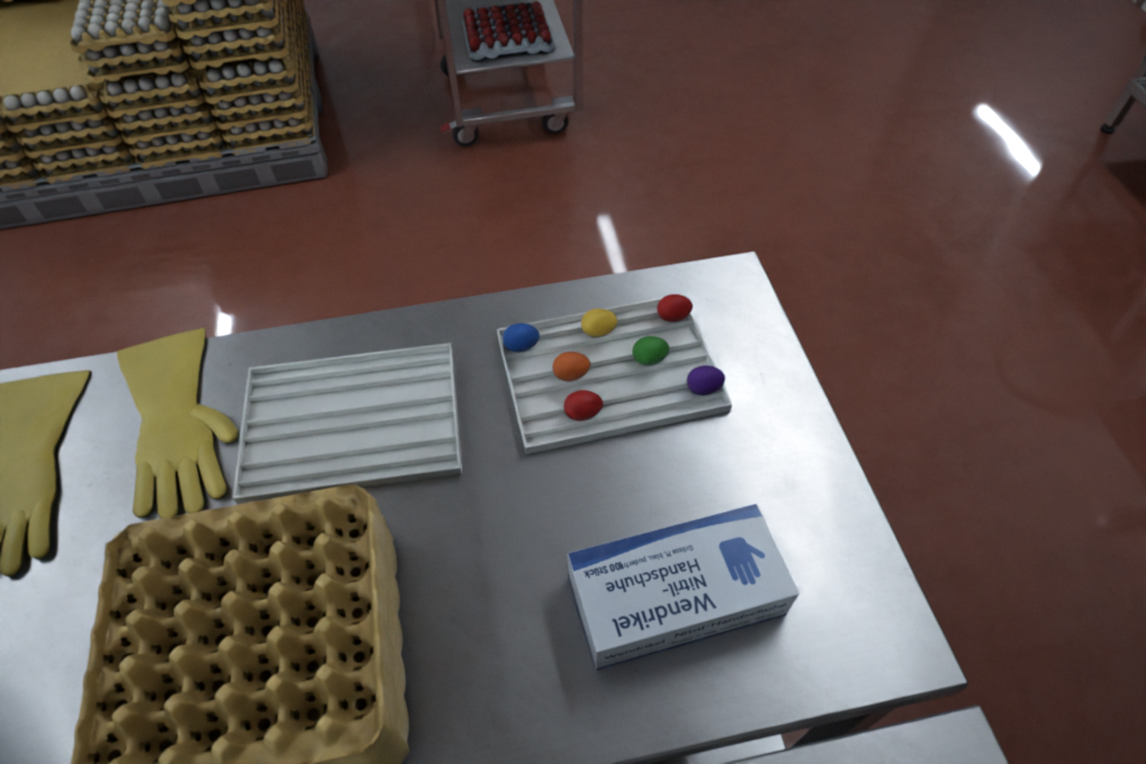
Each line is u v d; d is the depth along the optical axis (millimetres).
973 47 3227
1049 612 1805
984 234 2560
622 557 893
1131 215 2605
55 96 2343
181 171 2620
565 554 971
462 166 2809
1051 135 2868
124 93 2376
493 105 3030
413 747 840
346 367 1148
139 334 2353
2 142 2403
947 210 2632
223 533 860
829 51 3224
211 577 832
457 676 884
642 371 1131
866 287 2426
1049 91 3033
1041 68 3128
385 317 1211
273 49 2390
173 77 2384
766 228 2592
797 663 887
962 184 2711
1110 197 2660
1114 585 1841
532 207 2671
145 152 2538
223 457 1062
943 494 1991
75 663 899
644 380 1126
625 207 2665
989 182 2716
